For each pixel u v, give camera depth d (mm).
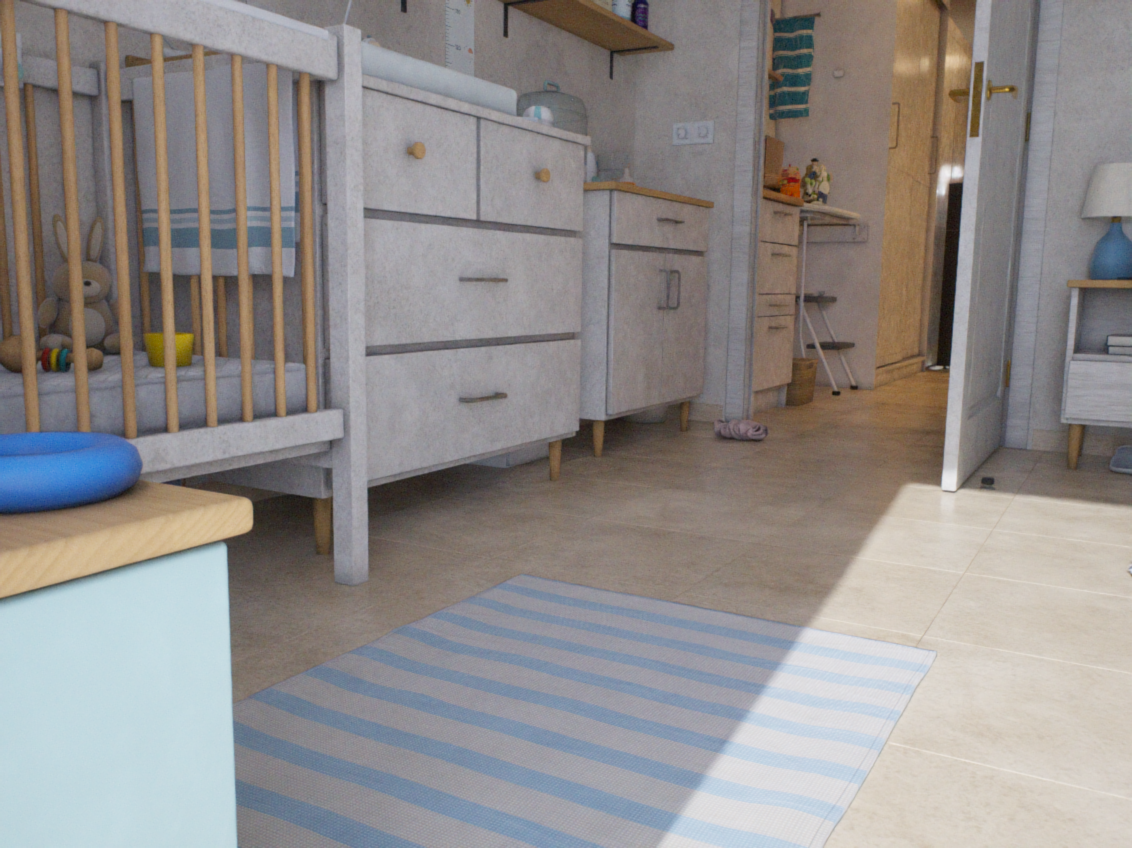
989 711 1259
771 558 1952
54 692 409
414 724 1182
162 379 1423
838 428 3776
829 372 4935
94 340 1756
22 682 396
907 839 963
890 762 1119
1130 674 1388
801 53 4903
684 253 3412
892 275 5462
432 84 2062
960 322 2540
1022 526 2251
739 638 1488
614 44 3584
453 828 958
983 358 2850
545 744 1136
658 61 3838
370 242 1892
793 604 1671
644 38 3490
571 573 1830
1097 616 1634
